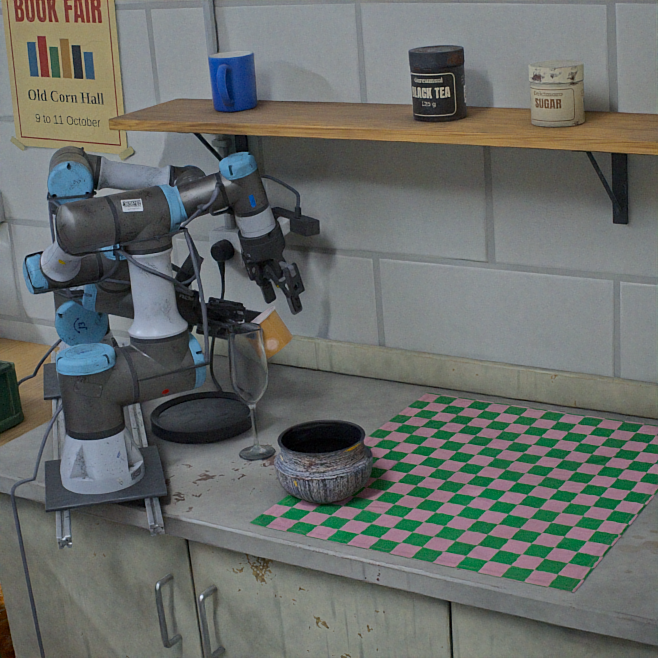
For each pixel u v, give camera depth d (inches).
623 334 87.36
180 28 98.32
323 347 98.86
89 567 86.12
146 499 79.49
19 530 82.62
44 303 114.88
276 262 93.90
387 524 75.93
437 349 95.34
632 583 67.57
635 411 87.13
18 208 112.94
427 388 94.89
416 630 73.32
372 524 76.07
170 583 82.52
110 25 101.47
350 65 91.83
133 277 80.07
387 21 89.24
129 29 100.86
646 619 64.31
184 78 99.54
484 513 76.20
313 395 95.29
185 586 81.89
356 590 74.68
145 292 79.97
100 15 101.68
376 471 82.65
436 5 87.02
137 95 102.43
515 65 85.47
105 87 103.62
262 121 88.21
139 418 91.50
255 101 93.04
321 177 95.92
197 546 80.20
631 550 70.79
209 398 94.52
